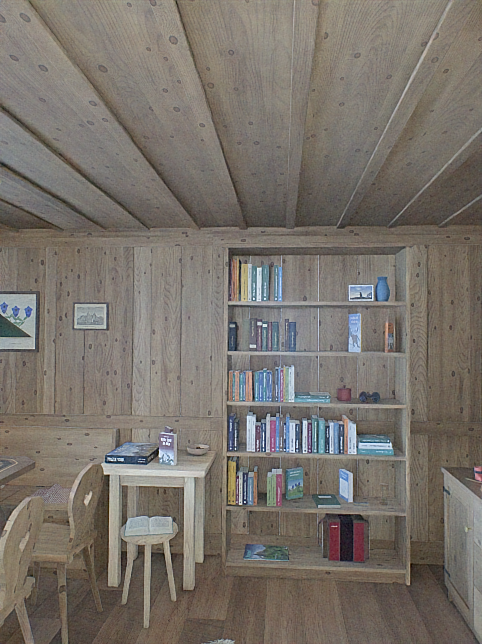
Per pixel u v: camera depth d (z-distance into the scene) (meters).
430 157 2.084
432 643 2.465
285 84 1.489
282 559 3.151
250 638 2.495
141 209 2.981
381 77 1.444
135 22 1.199
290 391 3.165
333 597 2.893
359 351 3.106
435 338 3.371
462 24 1.172
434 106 1.623
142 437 3.511
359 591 2.963
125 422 3.511
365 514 3.378
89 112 1.686
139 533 2.654
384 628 2.589
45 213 3.097
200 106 1.601
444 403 3.356
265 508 3.126
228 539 3.286
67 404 3.561
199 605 2.796
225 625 2.605
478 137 1.832
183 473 2.932
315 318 3.438
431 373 3.368
